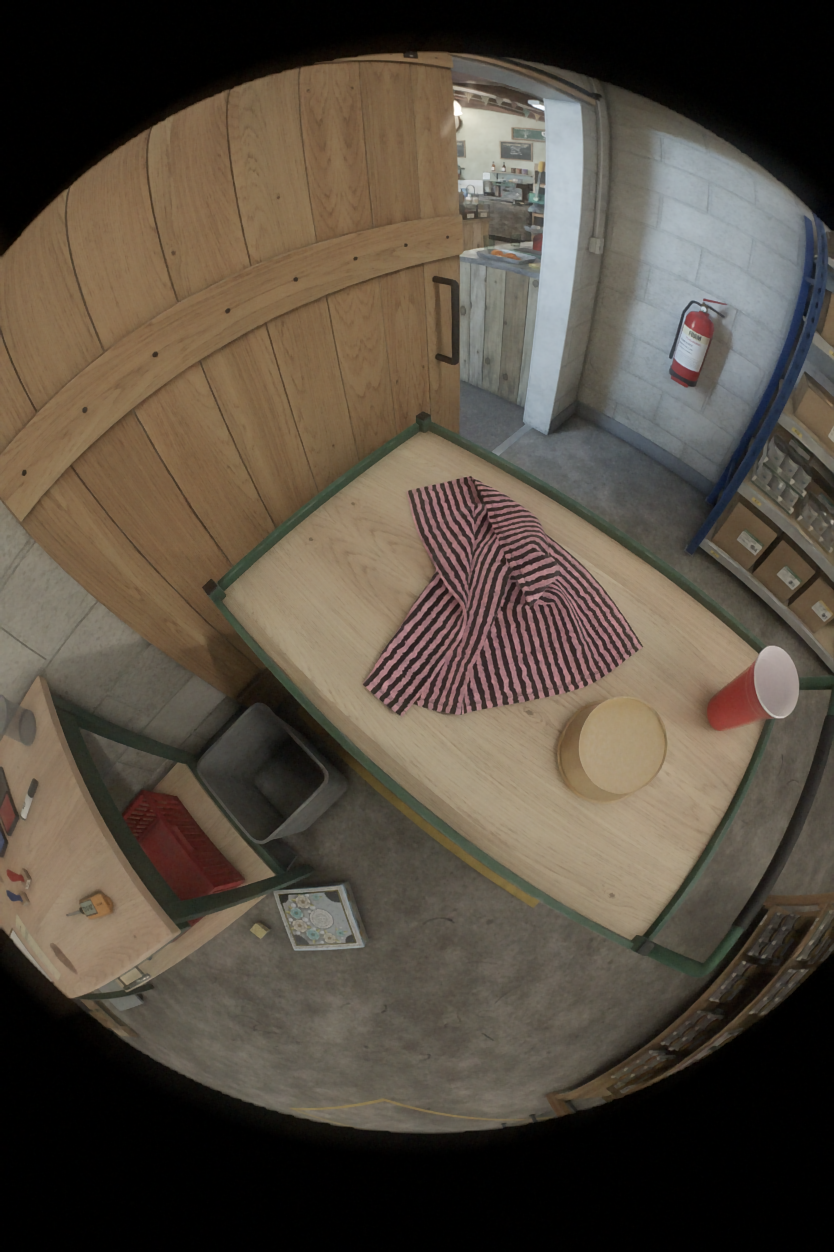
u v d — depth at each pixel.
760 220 0.465
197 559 0.775
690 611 0.585
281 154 0.280
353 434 0.938
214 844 0.963
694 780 0.453
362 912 1.057
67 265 0.184
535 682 0.542
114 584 0.616
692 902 0.936
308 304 0.593
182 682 1.018
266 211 0.376
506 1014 0.785
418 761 0.502
